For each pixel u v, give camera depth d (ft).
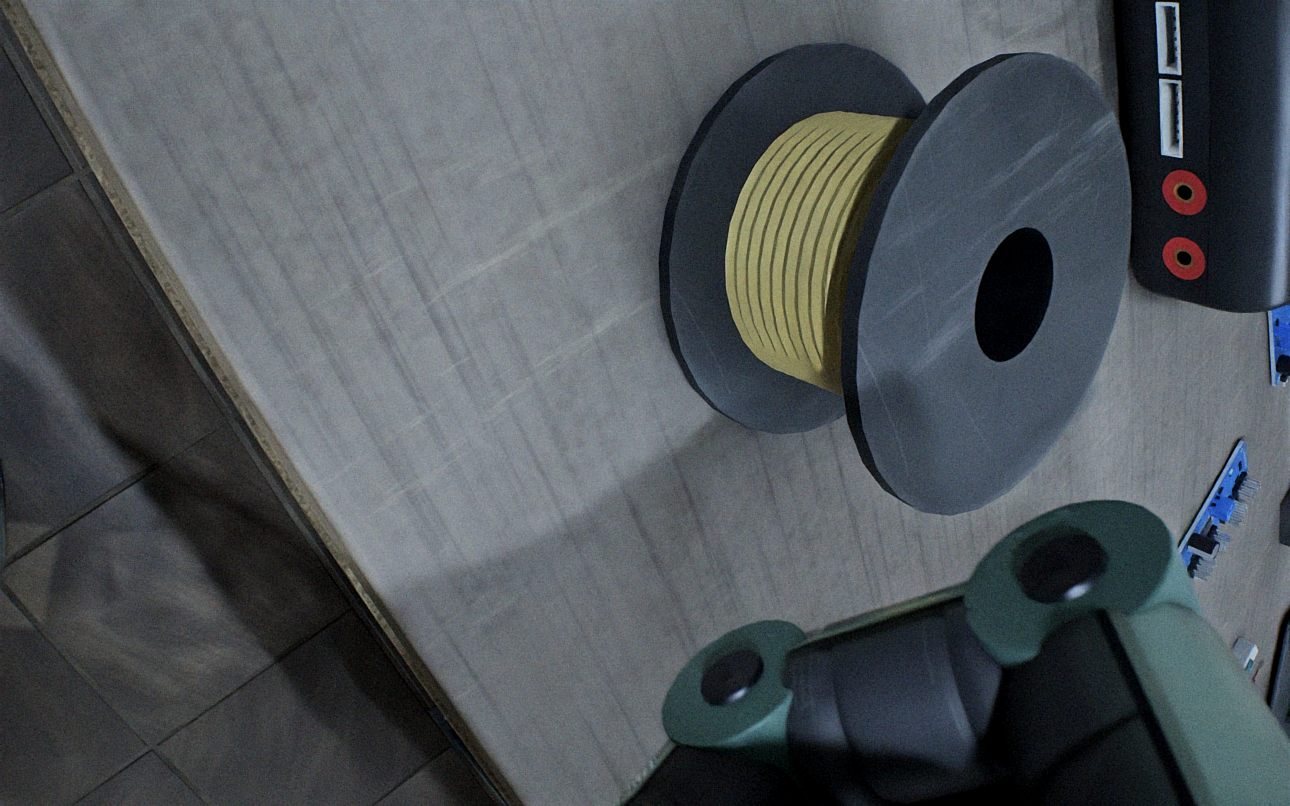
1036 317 0.505
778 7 0.524
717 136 0.509
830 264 0.475
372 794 4.019
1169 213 0.754
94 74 0.341
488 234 0.464
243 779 3.617
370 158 0.418
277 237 0.405
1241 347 1.097
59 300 2.743
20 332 2.700
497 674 0.553
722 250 0.536
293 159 0.398
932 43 0.606
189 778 3.474
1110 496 0.978
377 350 0.449
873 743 0.190
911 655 0.190
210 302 0.396
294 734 3.698
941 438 0.476
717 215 0.526
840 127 0.517
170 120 0.364
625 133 0.492
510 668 0.557
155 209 0.371
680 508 0.598
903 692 0.188
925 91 0.616
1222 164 0.691
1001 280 0.524
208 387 3.112
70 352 2.806
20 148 2.550
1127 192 0.519
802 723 0.199
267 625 3.491
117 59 0.345
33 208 2.621
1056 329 0.513
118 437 2.972
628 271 0.520
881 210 0.402
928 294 0.435
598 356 0.526
